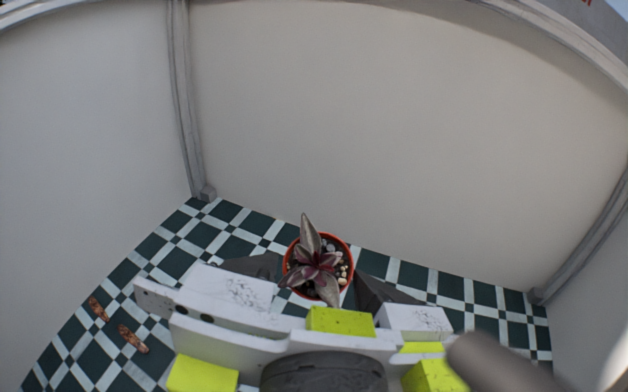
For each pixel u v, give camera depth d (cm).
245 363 8.8
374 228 59.3
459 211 48.2
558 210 37.2
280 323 9.8
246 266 13.9
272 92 49.6
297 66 44.6
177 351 8.8
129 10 32.8
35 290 25.7
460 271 56.5
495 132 36.8
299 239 19.8
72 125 31.4
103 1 26.1
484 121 36.8
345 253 19.6
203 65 51.4
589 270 33.2
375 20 34.9
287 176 60.5
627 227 22.7
